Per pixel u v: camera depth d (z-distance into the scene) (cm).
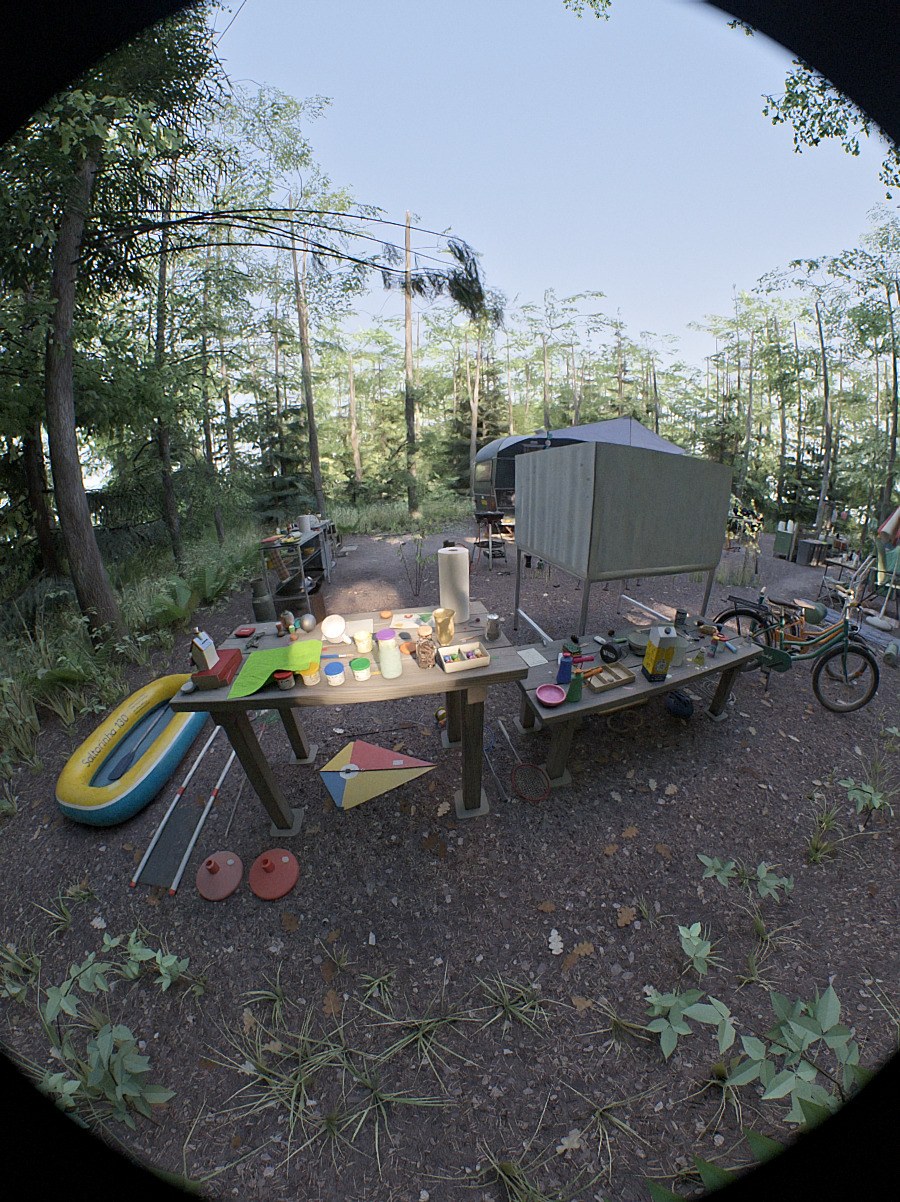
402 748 157.2
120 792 90.0
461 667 93.3
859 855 43.1
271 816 103.9
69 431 151.9
